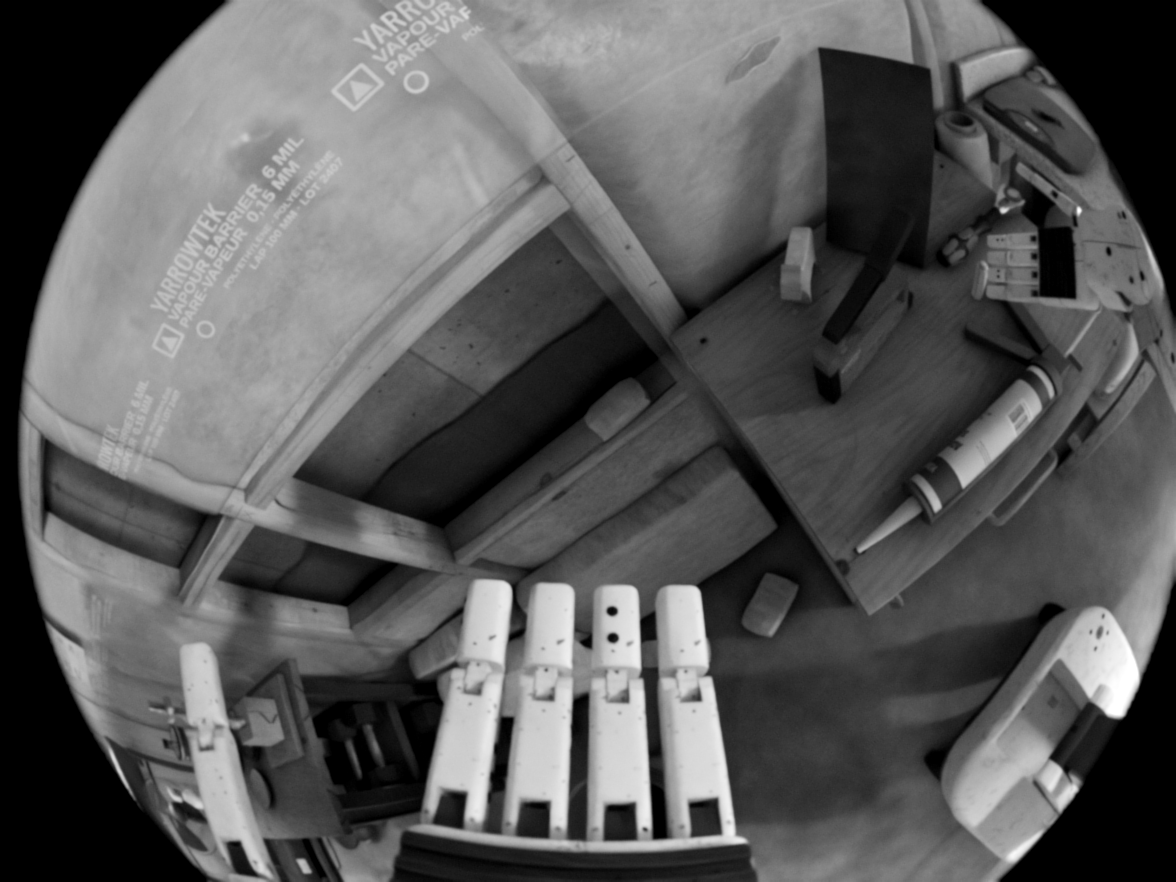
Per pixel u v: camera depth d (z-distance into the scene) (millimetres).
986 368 450
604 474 939
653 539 1049
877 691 1012
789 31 379
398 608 992
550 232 625
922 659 983
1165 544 547
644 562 1106
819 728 1047
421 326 512
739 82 418
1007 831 418
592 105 392
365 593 1048
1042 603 846
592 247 675
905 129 402
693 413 909
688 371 832
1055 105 345
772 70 413
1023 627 858
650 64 371
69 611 432
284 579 915
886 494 475
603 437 864
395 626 1077
